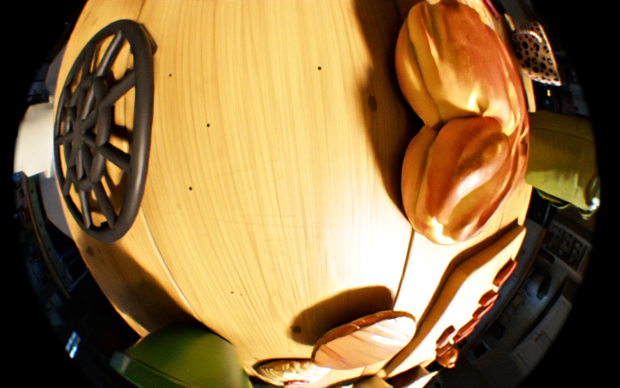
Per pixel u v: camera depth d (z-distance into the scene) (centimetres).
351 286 11.1
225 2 5.5
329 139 8.3
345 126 8.2
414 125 8.6
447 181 5.6
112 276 8.8
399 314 9.9
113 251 8.2
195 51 6.2
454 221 6.4
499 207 6.2
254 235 9.1
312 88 7.5
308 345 13.1
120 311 10.2
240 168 8.1
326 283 10.7
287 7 6.1
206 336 10.2
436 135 7.0
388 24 6.8
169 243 8.7
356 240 10.0
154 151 7.2
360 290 11.3
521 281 48.3
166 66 6.1
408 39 5.7
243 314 10.8
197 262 9.2
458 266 12.6
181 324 10.1
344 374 18.4
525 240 55.4
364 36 7.0
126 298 9.6
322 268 10.3
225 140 7.7
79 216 5.4
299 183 8.7
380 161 8.9
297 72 7.3
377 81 7.7
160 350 5.9
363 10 6.4
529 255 48.5
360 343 10.0
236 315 10.8
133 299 9.7
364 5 6.3
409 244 11.1
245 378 8.4
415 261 11.4
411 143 7.6
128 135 6.6
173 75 6.3
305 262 10.0
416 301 13.3
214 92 7.0
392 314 9.9
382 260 10.8
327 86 7.6
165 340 7.2
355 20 6.6
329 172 8.7
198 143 7.5
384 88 7.9
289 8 6.1
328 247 9.9
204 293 9.9
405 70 6.2
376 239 10.2
